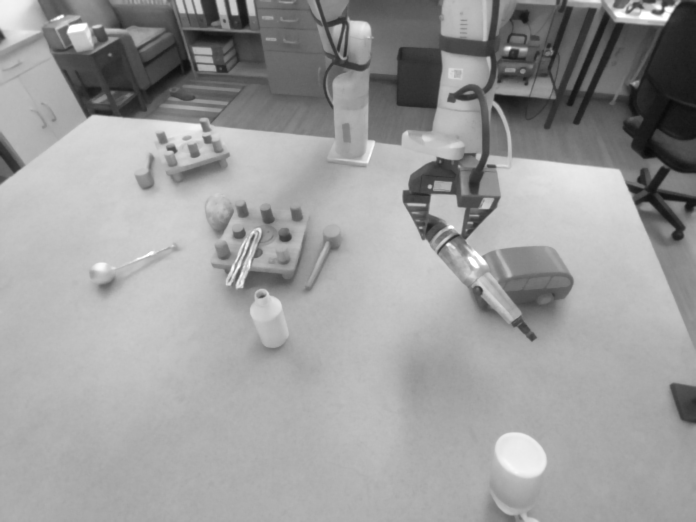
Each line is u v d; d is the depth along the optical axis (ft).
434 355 2.210
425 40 10.504
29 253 2.828
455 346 2.246
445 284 2.556
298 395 2.068
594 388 2.055
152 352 2.257
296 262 2.521
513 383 2.087
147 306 2.482
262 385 2.109
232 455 1.869
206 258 2.757
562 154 8.741
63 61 8.808
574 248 2.751
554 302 2.440
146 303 2.498
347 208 3.094
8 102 7.580
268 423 1.971
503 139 9.207
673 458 1.810
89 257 2.787
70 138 3.940
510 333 2.296
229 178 3.401
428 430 1.931
